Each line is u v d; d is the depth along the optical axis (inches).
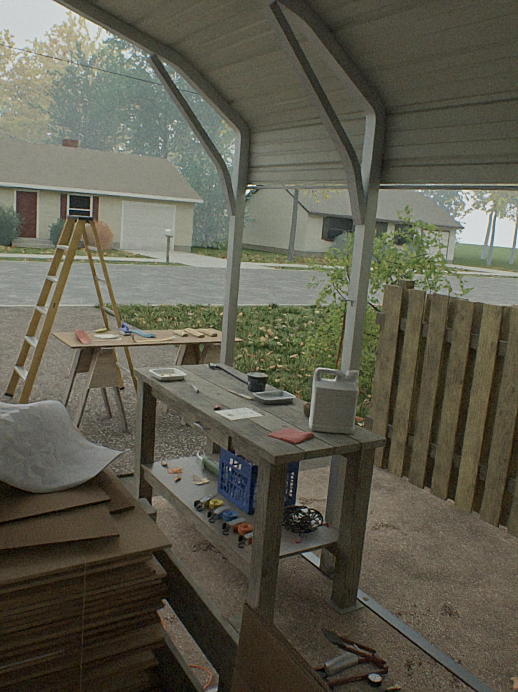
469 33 86.67
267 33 114.17
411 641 109.41
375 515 158.58
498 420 151.83
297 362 317.75
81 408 194.87
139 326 400.04
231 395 130.84
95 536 56.35
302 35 109.86
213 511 123.08
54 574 53.39
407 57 99.37
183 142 1701.29
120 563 56.21
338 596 117.78
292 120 136.12
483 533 152.91
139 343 199.59
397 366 182.74
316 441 106.90
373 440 109.75
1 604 50.79
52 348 317.12
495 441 152.75
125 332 209.67
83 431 201.98
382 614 116.38
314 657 103.63
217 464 144.20
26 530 55.76
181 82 1551.77
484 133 96.11
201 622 55.72
